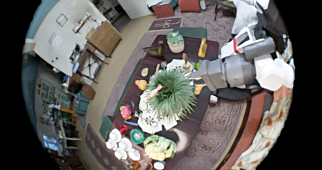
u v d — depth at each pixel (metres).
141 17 2.538
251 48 0.098
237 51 0.355
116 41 2.052
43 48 0.527
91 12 1.413
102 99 1.604
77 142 1.390
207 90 0.459
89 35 1.423
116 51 2.132
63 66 1.202
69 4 0.731
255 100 0.433
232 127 0.619
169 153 0.298
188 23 1.583
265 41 0.061
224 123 0.697
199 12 1.600
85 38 1.480
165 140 0.329
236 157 0.234
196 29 0.907
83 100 1.556
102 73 1.991
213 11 1.499
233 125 0.624
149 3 1.679
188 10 1.653
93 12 1.463
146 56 0.757
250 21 0.319
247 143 0.237
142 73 0.680
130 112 0.540
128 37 2.200
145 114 0.539
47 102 1.316
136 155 0.396
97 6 2.733
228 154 0.393
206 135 0.729
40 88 0.902
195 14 1.648
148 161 0.366
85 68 1.806
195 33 0.883
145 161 0.371
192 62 0.572
